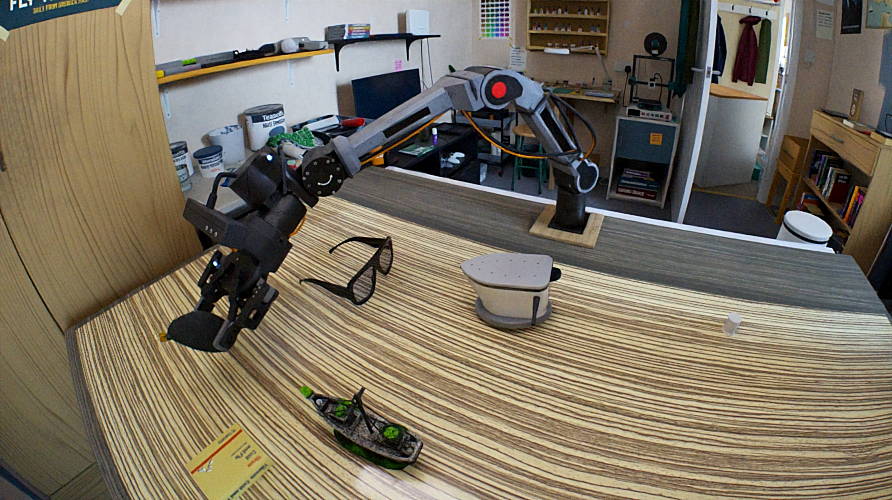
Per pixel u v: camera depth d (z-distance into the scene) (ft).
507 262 1.572
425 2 7.262
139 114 1.567
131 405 0.699
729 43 11.235
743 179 8.565
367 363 1.286
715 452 0.816
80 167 1.172
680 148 7.317
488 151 9.565
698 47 5.934
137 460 0.496
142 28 1.461
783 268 1.774
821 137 4.909
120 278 1.436
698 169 8.472
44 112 0.883
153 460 0.540
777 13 9.963
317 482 0.738
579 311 1.633
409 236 2.281
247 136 4.056
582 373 1.270
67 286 1.014
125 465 0.442
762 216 6.775
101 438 0.469
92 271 1.225
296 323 1.446
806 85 6.135
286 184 1.275
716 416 0.963
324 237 2.204
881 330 1.043
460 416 1.081
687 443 0.884
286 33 4.339
